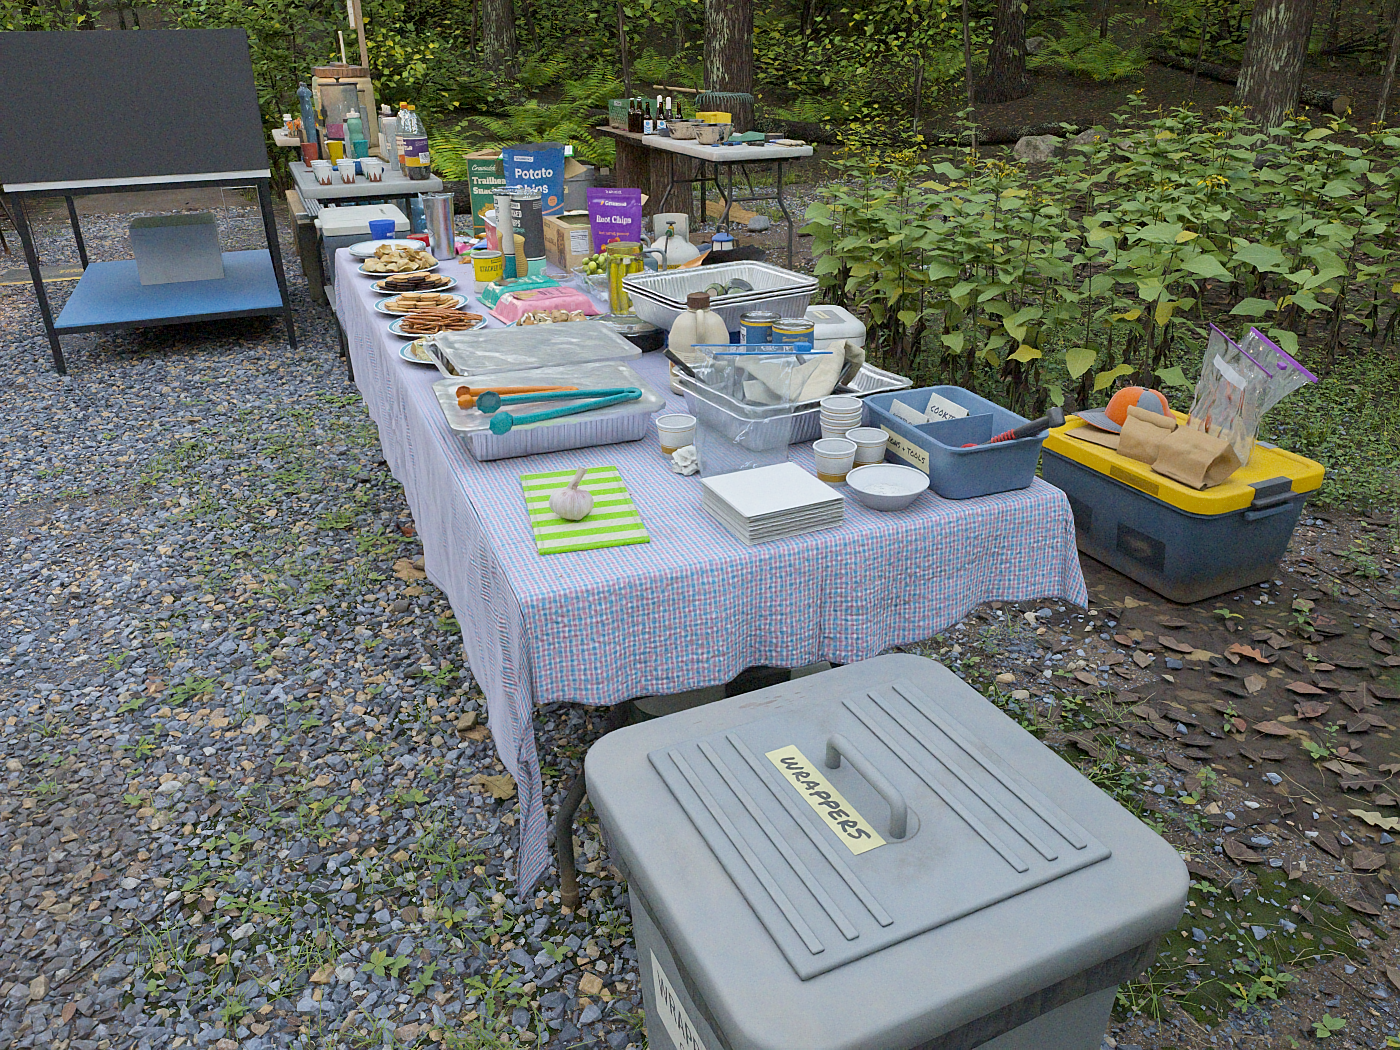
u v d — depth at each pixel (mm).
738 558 1322
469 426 1573
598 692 1293
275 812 2009
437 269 2979
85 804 2042
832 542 1366
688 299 1860
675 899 974
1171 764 2105
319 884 1847
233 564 2958
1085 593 1525
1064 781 1118
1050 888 979
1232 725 2223
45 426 4073
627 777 1135
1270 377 2467
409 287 2665
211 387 4513
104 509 3343
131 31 4328
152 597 2818
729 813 1068
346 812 2023
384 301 2546
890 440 1568
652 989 1222
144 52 4371
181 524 3243
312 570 2940
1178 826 1955
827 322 4118
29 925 1780
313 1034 1574
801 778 1115
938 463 1455
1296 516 2706
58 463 3725
